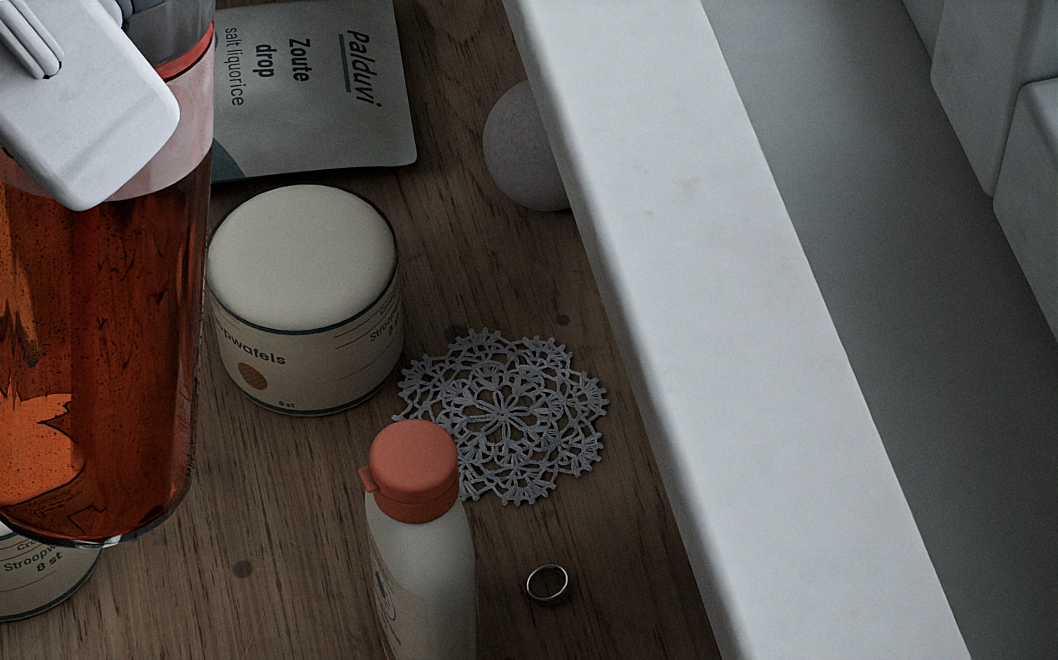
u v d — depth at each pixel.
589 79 0.858
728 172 0.828
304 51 1.213
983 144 0.757
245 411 1.113
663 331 0.783
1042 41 0.706
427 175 1.206
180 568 1.057
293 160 1.182
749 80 0.856
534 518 1.072
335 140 1.184
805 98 0.850
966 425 0.757
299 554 1.061
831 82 0.855
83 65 0.490
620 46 0.868
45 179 0.503
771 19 0.876
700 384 0.769
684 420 0.760
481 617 1.039
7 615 1.034
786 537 0.731
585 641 1.030
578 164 0.833
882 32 0.871
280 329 1.055
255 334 1.062
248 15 1.232
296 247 1.075
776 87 0.854
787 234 0.809
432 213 1.190
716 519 0.735
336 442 1.100
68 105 0.493
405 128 1.201
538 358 1.128
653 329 0.784
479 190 1.199
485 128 1.166
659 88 0.854
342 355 1.075
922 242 0.806
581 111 0.848
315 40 1.220
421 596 0.920
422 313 1.149
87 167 0.507
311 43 1.218
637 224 0.813
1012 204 0.741
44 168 0.499
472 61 1.258
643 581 1.050
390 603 0.952
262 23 1.226
